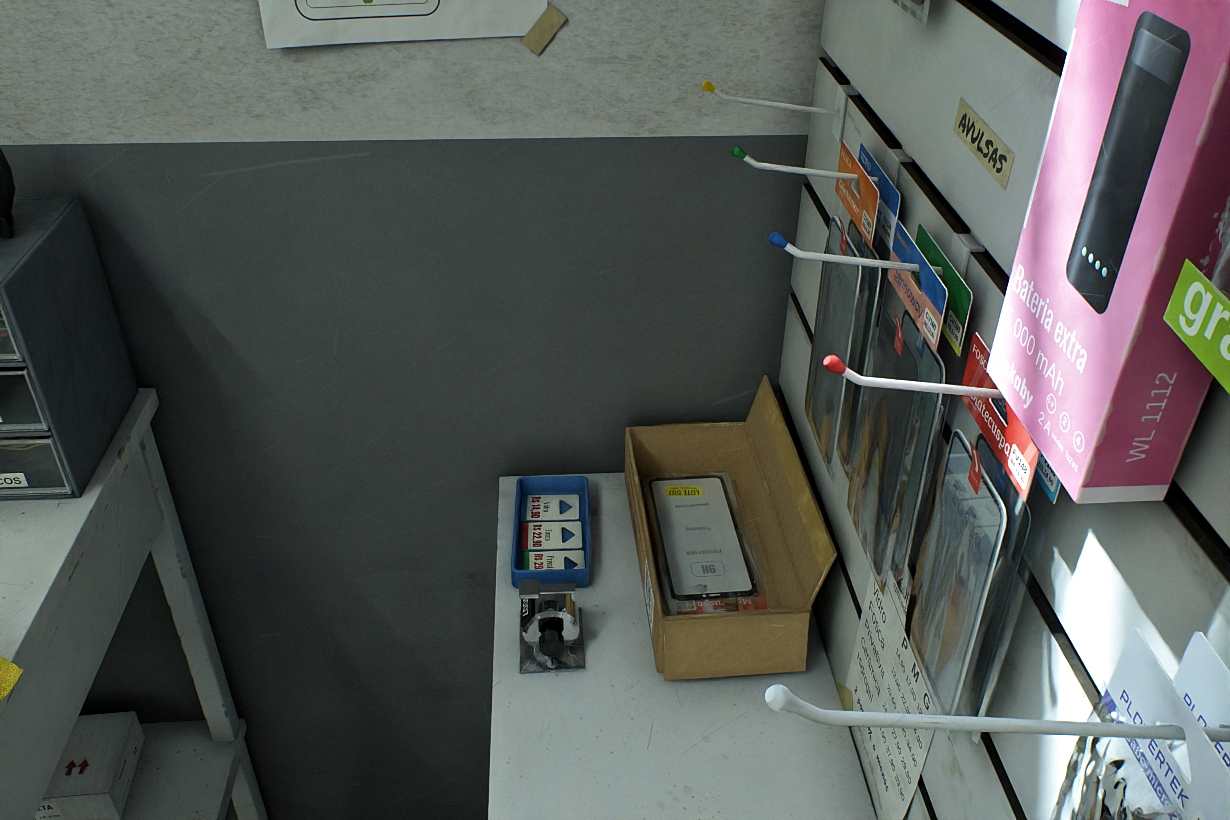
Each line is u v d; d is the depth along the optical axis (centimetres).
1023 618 49.0
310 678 118.3
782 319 95.6
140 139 81.9
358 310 91.9
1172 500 37.6
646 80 82.1
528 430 100.7
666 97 83.0
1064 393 36.0
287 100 81.0
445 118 82.7
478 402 98.4
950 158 56.1
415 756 127.5
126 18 76.7
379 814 133.6
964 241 54.5
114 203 84.7
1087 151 34.0
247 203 85.5
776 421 92.0
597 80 81.9
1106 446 34.2
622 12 79.1
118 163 82.9
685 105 83.5
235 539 105.8
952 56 55.4
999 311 50.6
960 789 57.4
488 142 84.1
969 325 54.2
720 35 80.6
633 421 101.0
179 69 79.1
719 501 98.1
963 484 49.7
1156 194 30.3
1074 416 35.4
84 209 84.8
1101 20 32.9
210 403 96.3
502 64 80.6
